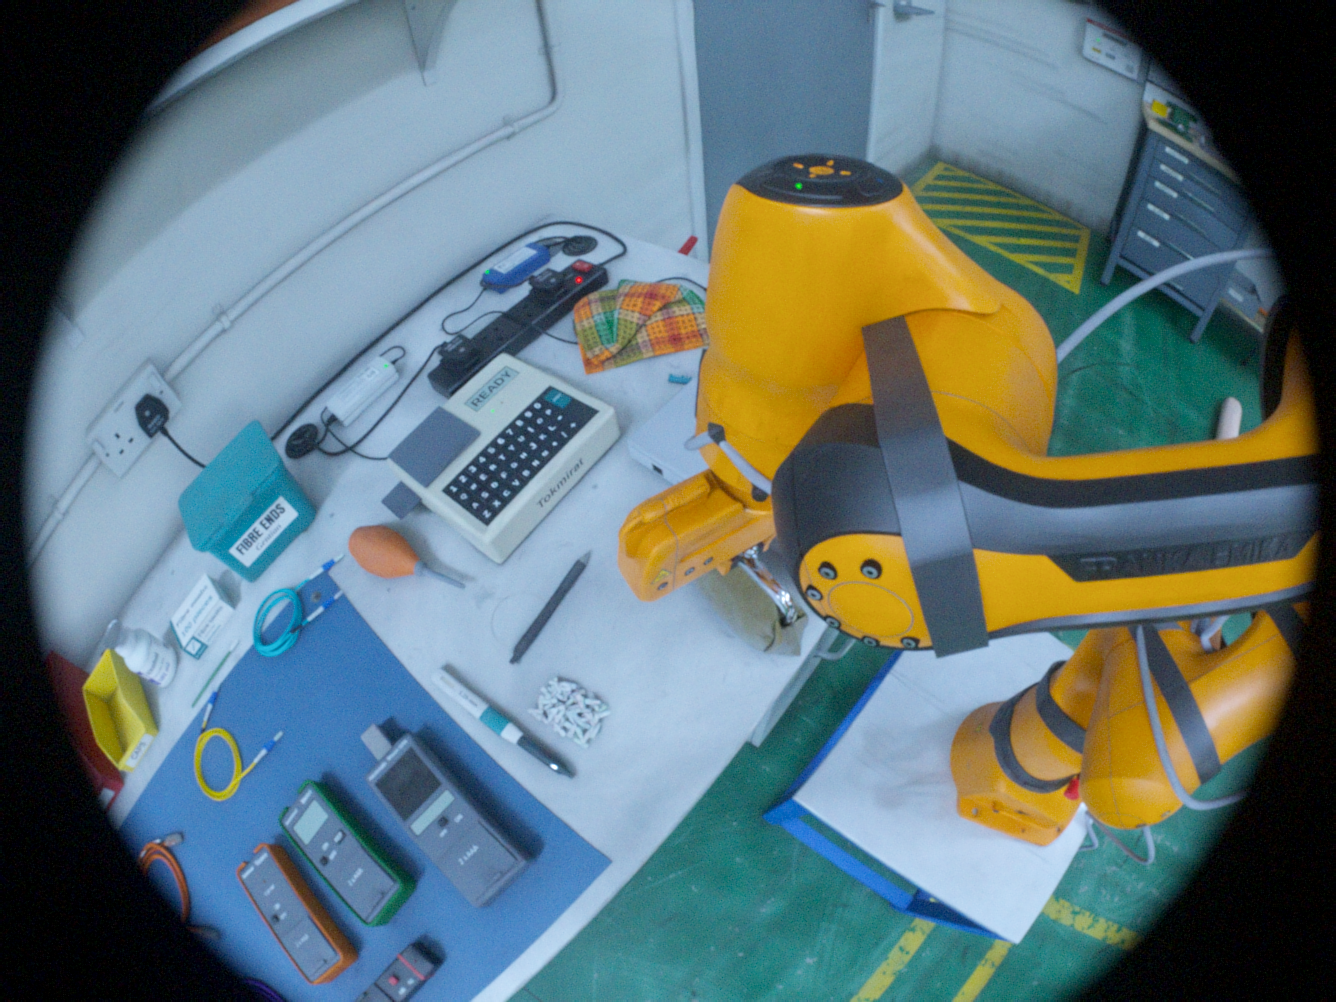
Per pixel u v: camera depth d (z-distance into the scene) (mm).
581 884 410
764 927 918
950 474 152
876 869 962
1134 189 1544
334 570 606
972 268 211
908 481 158
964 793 554
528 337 774
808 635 529
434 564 602
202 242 513
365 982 337
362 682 525
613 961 892
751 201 207
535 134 875
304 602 581
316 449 719
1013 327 204
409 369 789
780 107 1398
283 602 585
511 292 868
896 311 225
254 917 360
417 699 514
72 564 485
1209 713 222
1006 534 146
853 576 177
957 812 556
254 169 521
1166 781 229
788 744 1145
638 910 960
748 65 1189
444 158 750
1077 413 1580
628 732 490
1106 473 133
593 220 1117
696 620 547
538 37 740
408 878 400
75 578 494
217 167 471
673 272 858
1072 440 1521
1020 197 2438
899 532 162
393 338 839
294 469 703
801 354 241
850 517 171
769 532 420
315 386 795
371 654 542
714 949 898
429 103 679
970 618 164
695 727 489
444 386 712
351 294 769
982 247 2127
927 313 215
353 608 574
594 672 525
